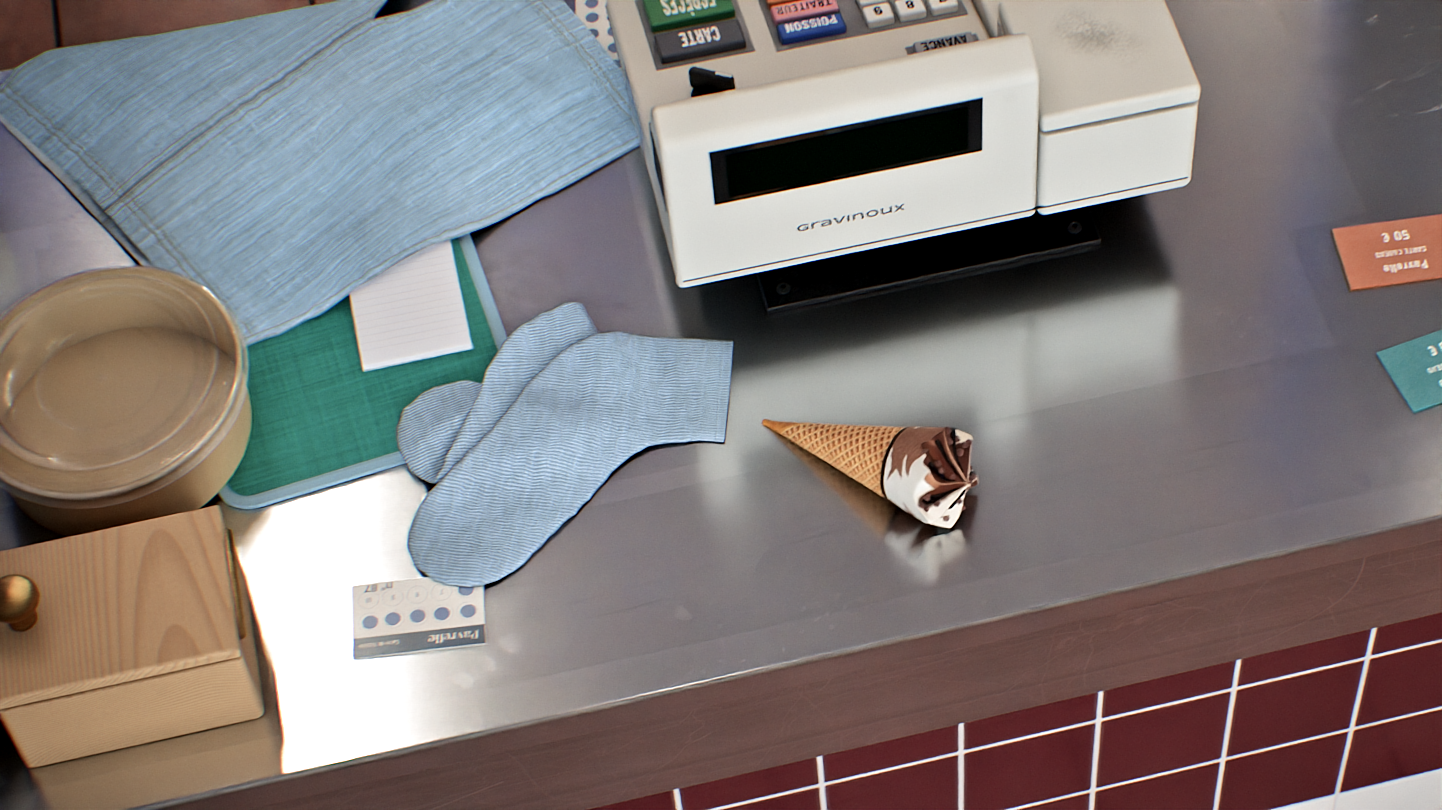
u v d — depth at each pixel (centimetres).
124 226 197.6
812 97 178.6
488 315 193.8
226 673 171.4
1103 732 199.2
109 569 173.0
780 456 187.3
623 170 201.6
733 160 179.0
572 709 176.5
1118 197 192.1
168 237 197.0
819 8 196.8
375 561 182.9
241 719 175.8
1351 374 190.8
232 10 332.7
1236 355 191.8
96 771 174.2
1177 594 183.4
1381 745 211.9
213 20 331.8
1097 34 187.8
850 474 184.8
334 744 175.2
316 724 176.0
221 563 173.2
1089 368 191.3
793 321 193.8
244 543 183.8
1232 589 187.1
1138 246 197.3
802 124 178.3
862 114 178.9
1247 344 192.3
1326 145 202.4
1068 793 205.3
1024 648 186.3
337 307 194.3
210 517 175.1
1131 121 186.0
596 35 208.9
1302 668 199.1
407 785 180.4
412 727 175.9
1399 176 200.7
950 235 197.3
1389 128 203.3
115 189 199.4
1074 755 200.8
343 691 177.4
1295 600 190.4
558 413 187.5
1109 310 194.1
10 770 174.3
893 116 179.6
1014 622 181.0
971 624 180.0
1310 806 217.2
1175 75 185.7
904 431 182.4
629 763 185.3
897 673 184.7
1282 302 194.3
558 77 204.0
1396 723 209.7
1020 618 180.8
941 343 192.6
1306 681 200.8
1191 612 188.1
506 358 190.3
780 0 197.9
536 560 182.8
